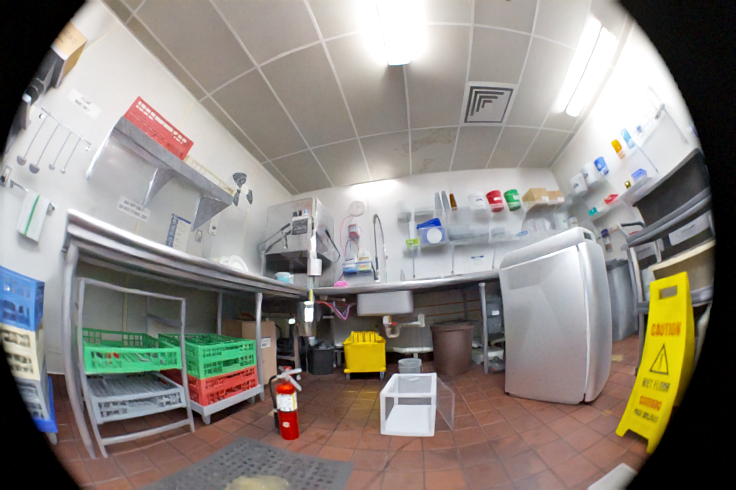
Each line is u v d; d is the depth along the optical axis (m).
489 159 2.498
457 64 1.266
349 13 0.910
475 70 1.281
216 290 1.486
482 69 1.250
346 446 0.734
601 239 1.502
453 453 0.566
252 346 1.253
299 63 1.315
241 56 1.130
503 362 1.577
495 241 2.213
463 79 1.407
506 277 1.133
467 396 1.115
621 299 0.850
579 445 0.238
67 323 0.227
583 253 0.649
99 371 0.303
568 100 1.179
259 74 1.349
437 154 2.522
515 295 1.051
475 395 1.097
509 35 0.829
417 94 1.658
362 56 1.291
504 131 1.945
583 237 0.679
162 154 0.818
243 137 2.067
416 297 2.531
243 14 0.772
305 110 1.837
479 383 1.283
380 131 2.174
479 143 2.228
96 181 0.631
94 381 0.385
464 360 1.629
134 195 0.953
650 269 0.285
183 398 0.648
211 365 0.876
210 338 1.257
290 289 1.709
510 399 0.879
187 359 0.823
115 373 0.609
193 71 1.103
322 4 0.822
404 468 0.534
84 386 0.210
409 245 2.425
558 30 0.533
